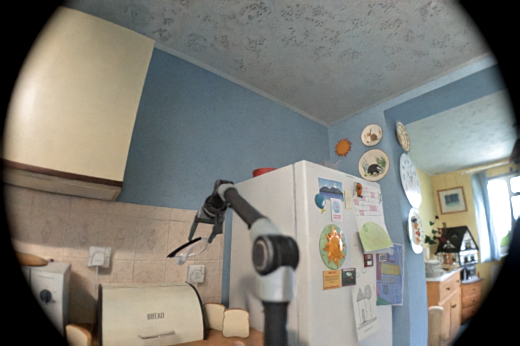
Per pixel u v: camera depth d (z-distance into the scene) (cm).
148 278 101.7
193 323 81.0
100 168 75.4
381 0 100.9
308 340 76.1
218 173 139.5
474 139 243.3
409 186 177.0
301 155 193.4
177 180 122.9
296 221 94.9
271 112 182.9
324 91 174.5
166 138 124.5
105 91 81.7
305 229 88.5
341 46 131.6
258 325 98.2
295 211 96.0
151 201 112.0
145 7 106.2
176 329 76.5
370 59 140.2
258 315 99.6
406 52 131.8
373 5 104.1
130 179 108.3
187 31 122.5
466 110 187.3
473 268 280.5
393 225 160.5
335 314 86.5
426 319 154.4
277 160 174.0
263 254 34.1
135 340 67.2
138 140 114.9
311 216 91.0
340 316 88.0
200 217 65.5
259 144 166.4
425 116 189.0
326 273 88.0
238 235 125.6
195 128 137.2
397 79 156.7
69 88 73.7
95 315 84.2
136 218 105.1
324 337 80.0
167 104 129.5
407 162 186.8
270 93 178.2
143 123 118.4
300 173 96.6
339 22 115.6
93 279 87.8
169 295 85.7
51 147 66.9
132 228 103.0
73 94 74.2
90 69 79.6
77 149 71.9
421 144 263.8
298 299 85.7
